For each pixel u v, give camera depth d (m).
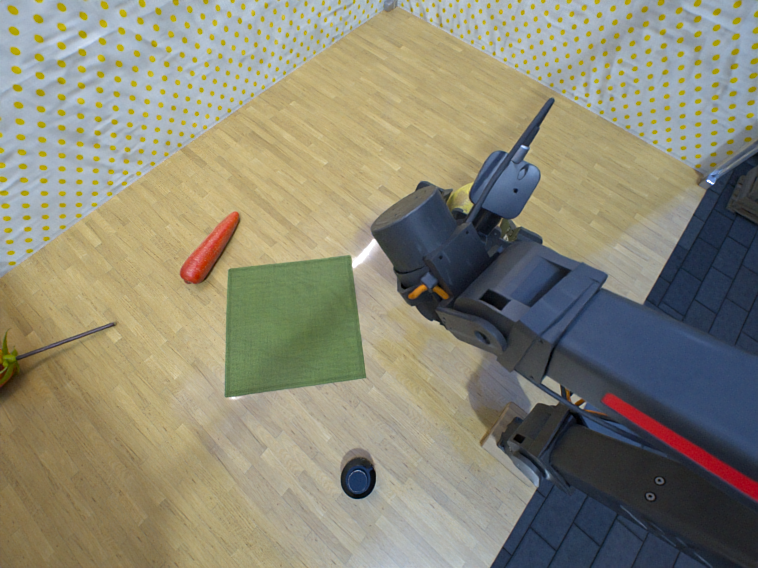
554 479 0.327
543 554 1.015
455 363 0.507
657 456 0.251
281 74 0.723
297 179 0.629
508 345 0.195
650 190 0.641
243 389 0.484
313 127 0.679
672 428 0.141
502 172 0.256
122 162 0.580
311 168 0.640
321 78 0.734
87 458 0.447
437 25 0.810
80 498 0.429
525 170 0.254
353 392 0.488
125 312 0.524
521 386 0.497
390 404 0.483
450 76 0.747
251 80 0.676
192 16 0.522
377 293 0.547
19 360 0.492
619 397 0.155
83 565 0.402
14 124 0.439
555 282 0.189
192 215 0.594
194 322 0.521
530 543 1.025
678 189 0.643
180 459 0.449
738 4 0.472
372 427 0.471
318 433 0.466
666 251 0.590
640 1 0.540
